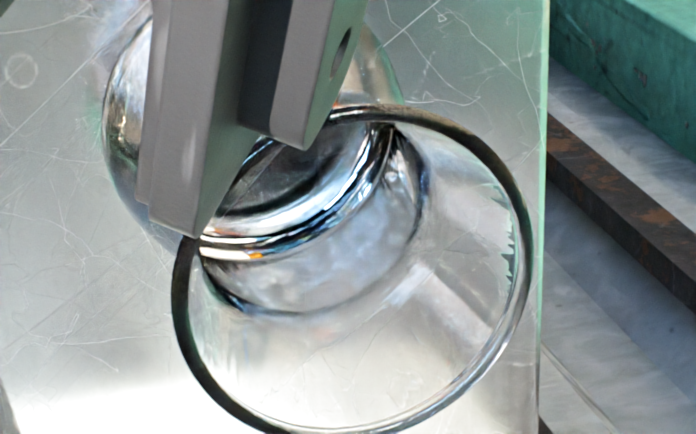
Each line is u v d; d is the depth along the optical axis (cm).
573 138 75.0
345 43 14.8
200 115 13.5
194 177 14.1
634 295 66.0
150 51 13.3
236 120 14.6
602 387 61.1
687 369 61.0
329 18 13.2
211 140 13.8
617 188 69.1
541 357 58.0
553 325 66.1
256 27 13.6
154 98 13.7
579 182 70.2
